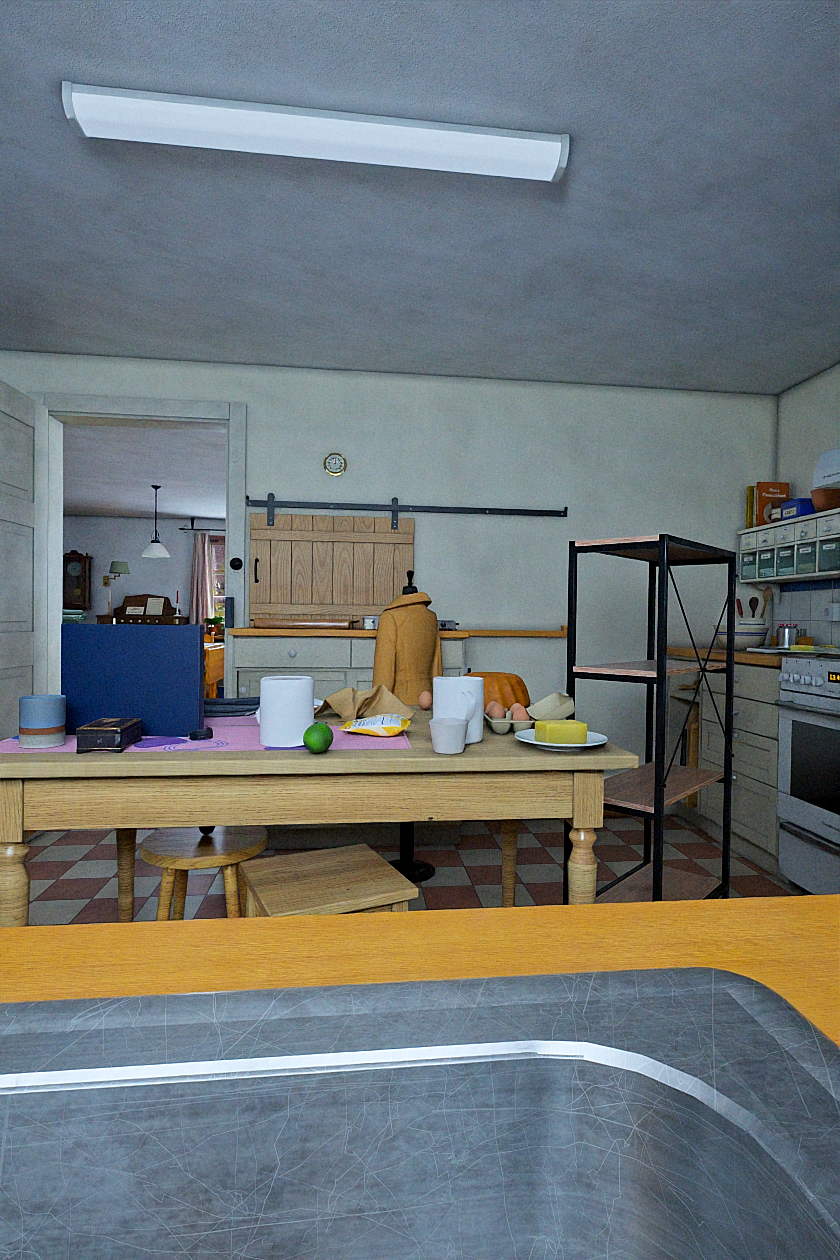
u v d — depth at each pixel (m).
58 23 1.393
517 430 3.424
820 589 3.234
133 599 8.226
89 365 3.168
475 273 2.373
